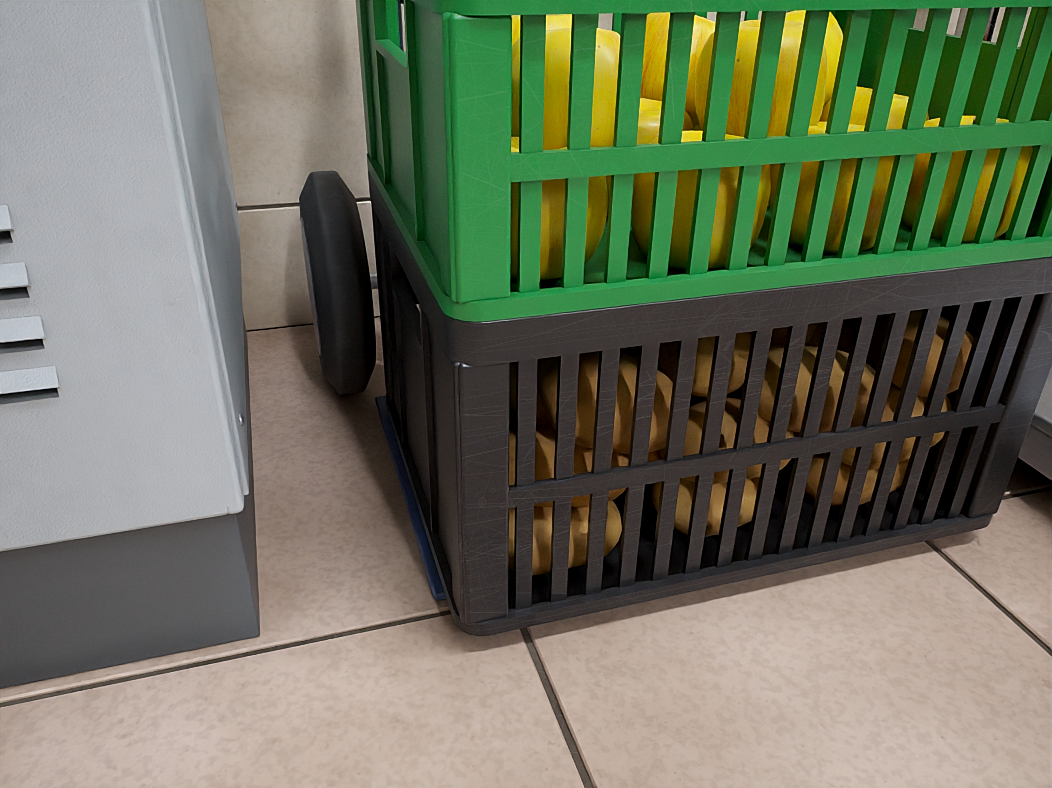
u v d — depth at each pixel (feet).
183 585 1.609
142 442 1.307
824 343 1.578
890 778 1.461
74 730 1.523
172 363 1.261
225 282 1.646
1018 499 2.177
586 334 1.388
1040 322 1.706
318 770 1.459
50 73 1.041
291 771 1.456
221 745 1.500
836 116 1.351
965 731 1.548
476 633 1.657
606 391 1.481
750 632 1.756
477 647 1.710
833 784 1.449
